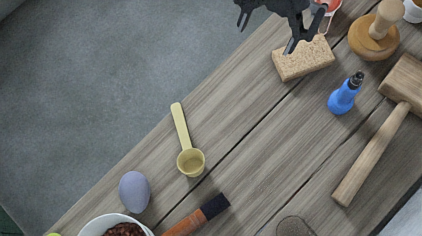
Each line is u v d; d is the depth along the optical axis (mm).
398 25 895
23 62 1866
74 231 828
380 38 826
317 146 839
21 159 1748
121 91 1797
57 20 1910
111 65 1832
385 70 871
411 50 878
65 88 1818
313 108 860
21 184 1720
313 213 805
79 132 1761
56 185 1708
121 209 833
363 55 841
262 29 914
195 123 869
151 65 1819
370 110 851
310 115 857
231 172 838
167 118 876
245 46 907
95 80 1819
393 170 816
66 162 1731
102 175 1706
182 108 879
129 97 1787
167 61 1818
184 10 1878
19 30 1910
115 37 1866
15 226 1623
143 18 1882
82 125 1768
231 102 875
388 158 823
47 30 1900
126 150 1727
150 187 840
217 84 888
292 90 874
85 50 1860
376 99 856
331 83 872
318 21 651
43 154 1747
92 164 1721
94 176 1707
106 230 795
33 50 1878
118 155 1723
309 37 674
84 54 1855
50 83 1830
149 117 1757
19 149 1760
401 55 877
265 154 842
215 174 839
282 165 834
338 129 845
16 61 1869
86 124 1768
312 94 868
